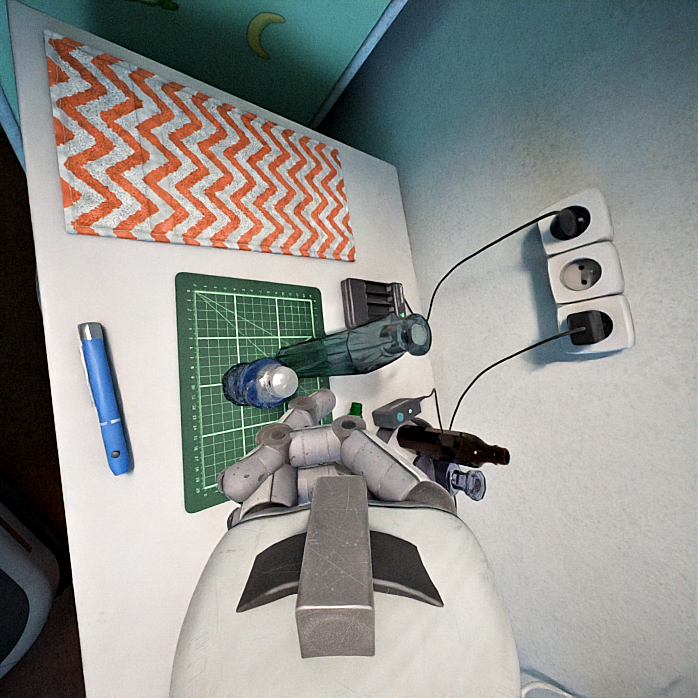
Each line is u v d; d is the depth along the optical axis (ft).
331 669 0.170
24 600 1.910
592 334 0.999
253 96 1.852
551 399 1.352
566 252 1.148
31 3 1.160
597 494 1.251
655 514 1.115
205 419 0.928
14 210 2.728
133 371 0.837
